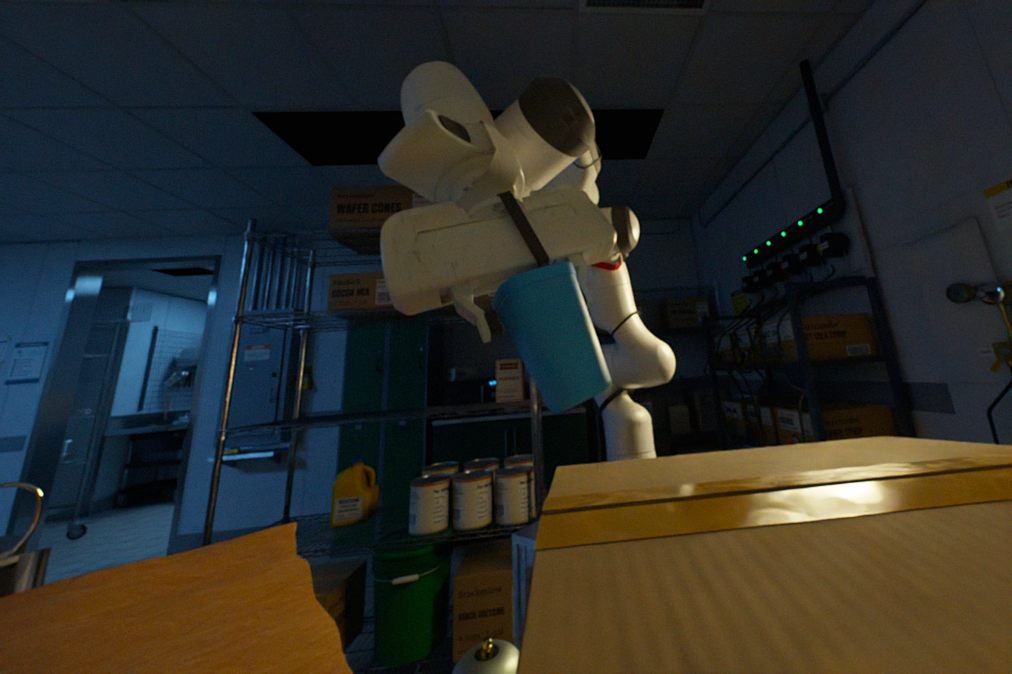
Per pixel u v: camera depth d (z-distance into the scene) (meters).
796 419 1.754
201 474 3.175
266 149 2.471
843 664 0.074
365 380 3.055
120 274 4.534
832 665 0.074
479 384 3.103
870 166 1.807
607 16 1.733
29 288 3.410
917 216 1.566
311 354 3.473
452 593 2.170
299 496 3.196
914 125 1.581
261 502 3.163
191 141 2.342
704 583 0.101
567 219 0.352
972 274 1.372
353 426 2.967
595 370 0.269
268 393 3.221
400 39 1.767
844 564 0.104
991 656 0.073
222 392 3.206
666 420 3.594
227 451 3.081
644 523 0.134
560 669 0.077
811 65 2.118
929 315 1.538
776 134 2.529
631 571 0.108
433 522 1.437
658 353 0.847
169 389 5.348
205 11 1.573
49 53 1.703
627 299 0.894
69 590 0.264
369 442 2.949
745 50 1.981
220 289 3.544
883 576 0.098
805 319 1.760
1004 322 1.282
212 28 1.647
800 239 2.190
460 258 0.302
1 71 1.772
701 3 1.684
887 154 1.713
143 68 1.814
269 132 2.312
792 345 1.754
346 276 1.726
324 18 1.641
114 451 4.689
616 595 0.098
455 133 0.307
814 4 1.753
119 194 2.855
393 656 1.386
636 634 0.085
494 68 1.972
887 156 1.714
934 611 0.086
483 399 3.075
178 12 1.569
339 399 3.402
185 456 3.195
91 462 4.488
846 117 1.935
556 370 0.262
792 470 0.191
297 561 0.282
